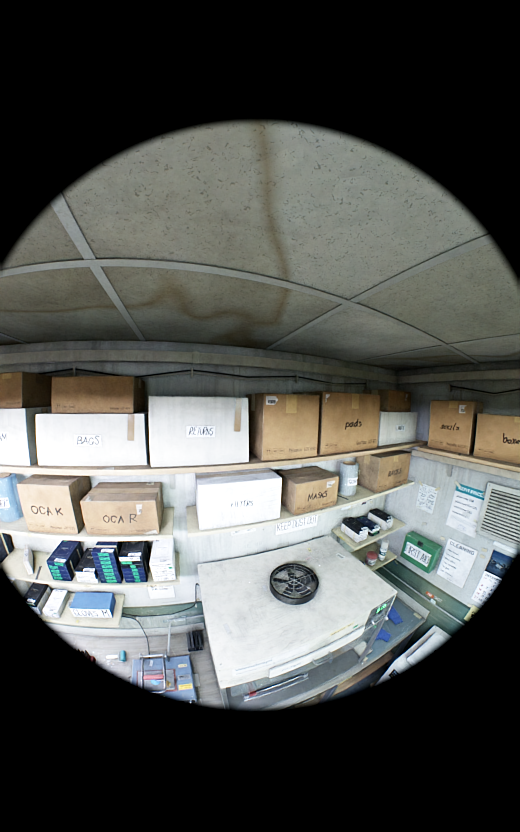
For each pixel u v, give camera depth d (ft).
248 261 1.139
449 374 3.296
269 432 2.566
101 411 2.029
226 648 1.638
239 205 0.701
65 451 1.843
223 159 0.465
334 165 0.461
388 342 2.553
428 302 1.337
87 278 1.108
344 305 1.648
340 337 2.576
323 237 0.882
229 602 2.343
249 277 1.309
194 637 3.051
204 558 3.323
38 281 0.962
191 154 0.429
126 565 2.264
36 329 1.771
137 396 2.338
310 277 1.287
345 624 1.911
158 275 1.235
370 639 2.376
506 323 1.224
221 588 2.596
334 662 2.501
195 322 2.198
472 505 2.772
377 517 4.192
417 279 1.081
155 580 2.411
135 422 2.131
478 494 2.696
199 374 3.121
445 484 3.385
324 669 2.382
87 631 2.505
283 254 1.059
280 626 1.962
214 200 0.666
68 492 1.957
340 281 1.294
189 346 3.038
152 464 2.134
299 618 2.071
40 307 1.321
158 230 0.814
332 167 0.472
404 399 3.745
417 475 4.050
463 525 2.865
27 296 1.088
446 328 1.742
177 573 2.646
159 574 2.429
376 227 0.740
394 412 3.551
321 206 0.678
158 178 0.511
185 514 3.175
